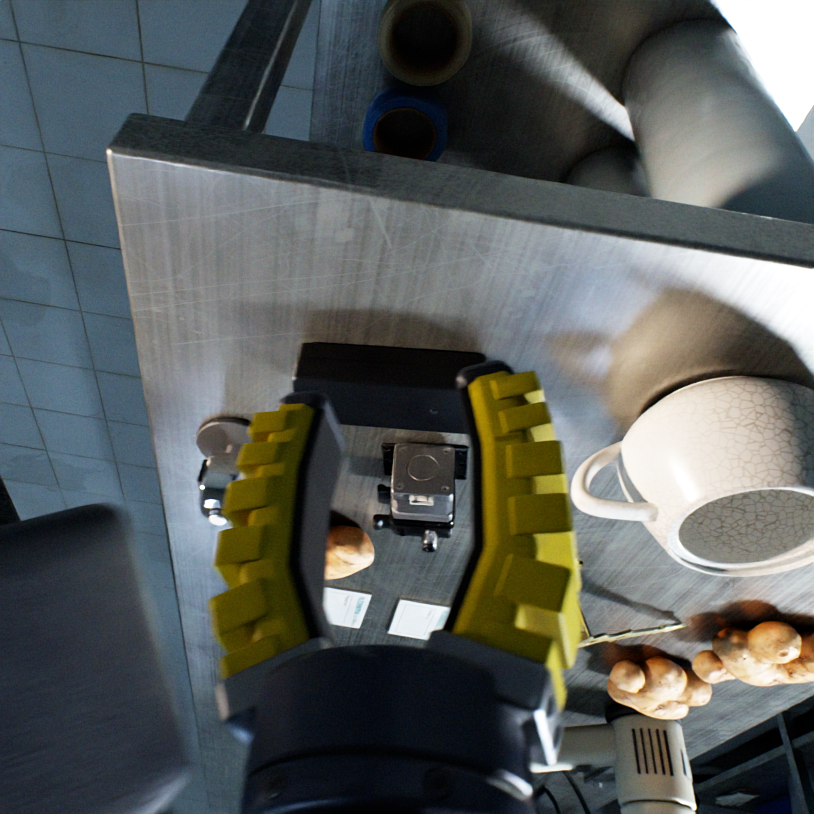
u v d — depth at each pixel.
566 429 0.482
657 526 0.417
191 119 0.426
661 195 0.701
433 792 0.102
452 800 0.102
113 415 1.923
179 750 0.055
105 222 1.435
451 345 0.437
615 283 0.387
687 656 0.722
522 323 0.416
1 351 1.779
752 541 0.455
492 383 0.173
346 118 0.966
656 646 0.714
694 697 0.712
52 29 1.154
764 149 0.629
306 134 1.237
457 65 0.849
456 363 0.431
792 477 0.370
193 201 0.381
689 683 0.714
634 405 0.457
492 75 0.899
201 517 0.632
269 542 0.157
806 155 0.640
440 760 0.105
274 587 0.148
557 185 0.386
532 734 0.122
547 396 0.460
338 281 0.410
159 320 0.452
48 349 1.751
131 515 2.323
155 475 2.123
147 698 0.054
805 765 2.650
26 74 1.218
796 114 0.890
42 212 1.436
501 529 0.143
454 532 0.599
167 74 1.186
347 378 0.425
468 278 0.397
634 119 0.814
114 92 1.222
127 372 1.780
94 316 1.643
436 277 0.399
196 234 0.397
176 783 0.054
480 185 0.378
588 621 0.691
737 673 0.649
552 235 0.369
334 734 0.109
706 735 0.883
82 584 0.052
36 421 1.990
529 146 0.964
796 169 0.609
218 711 1.058
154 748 0.053
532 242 0.374
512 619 0.129
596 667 0.770
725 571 0.436
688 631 0.681
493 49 0.876
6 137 1.315
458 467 0.525
